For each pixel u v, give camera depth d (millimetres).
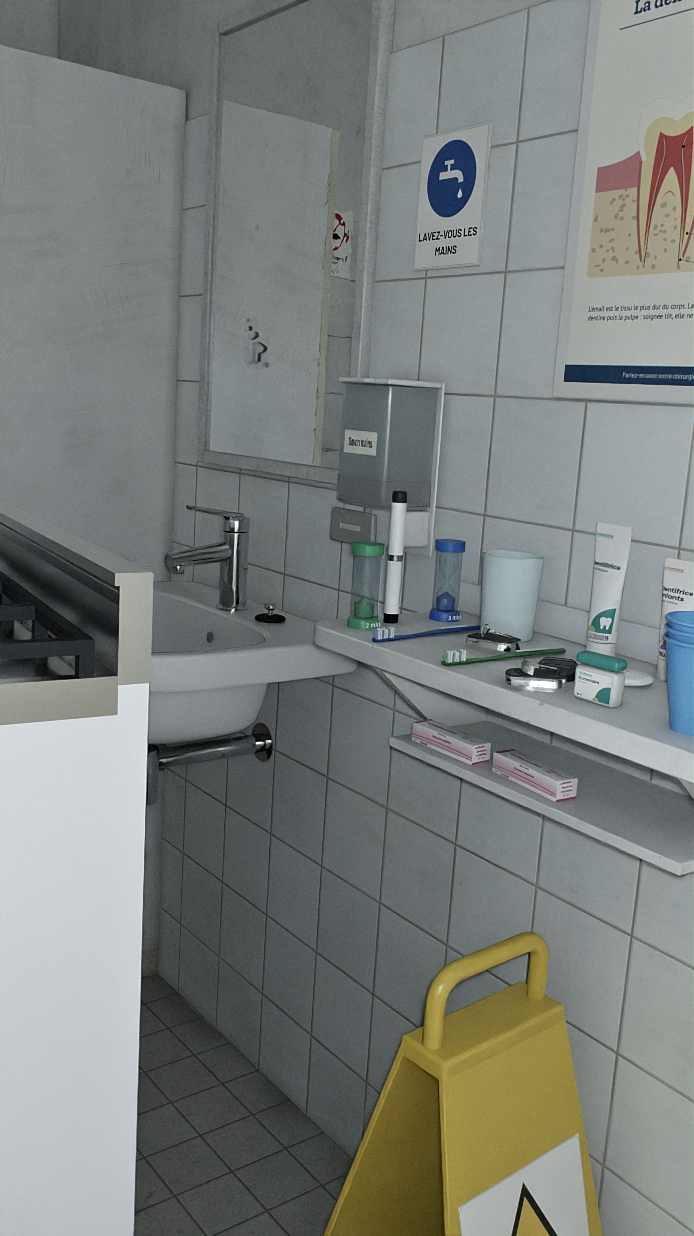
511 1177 1180
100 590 915
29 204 1807
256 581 1856
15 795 845
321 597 1708
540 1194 1207
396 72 1484
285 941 1861
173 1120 1814
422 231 1459
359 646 1235
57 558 1067
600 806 1138
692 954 1197
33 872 864
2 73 1742
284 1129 1809
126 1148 958
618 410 1226
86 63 2253
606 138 1203
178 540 2066
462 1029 1188
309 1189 1676
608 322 1218
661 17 1137
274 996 1902
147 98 1891
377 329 1554
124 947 917
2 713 825
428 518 1484
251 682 1510
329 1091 1785
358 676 1645
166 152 1930
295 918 1831
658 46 1142
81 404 1927
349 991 1720
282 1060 1895
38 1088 905
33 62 1767
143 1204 1623
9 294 1816
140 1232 1569
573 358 1261
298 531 1746
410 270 1489
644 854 1035
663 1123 1244
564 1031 1253
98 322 1916
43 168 1809
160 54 2006
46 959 885
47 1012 895
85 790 872
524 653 1193
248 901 1950
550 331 1298
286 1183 1685
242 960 1982
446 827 1508
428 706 1361
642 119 1164
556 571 1316
